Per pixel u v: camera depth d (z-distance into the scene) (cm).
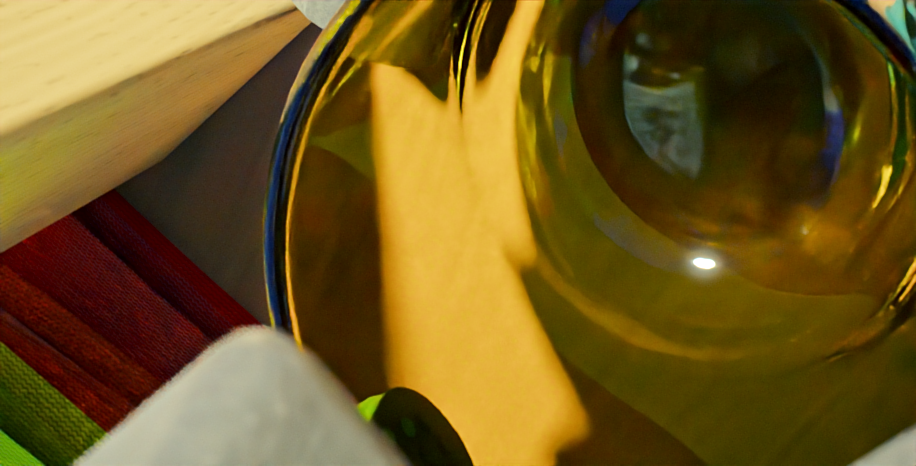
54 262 23.2
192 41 17.1
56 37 14.9
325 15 18.3
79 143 16.0
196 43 17.2
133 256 23.2
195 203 23.5
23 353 21.8
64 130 14.7
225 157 23.1
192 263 23.7
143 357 23.1
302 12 18.6
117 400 21.5
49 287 23.5
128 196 24.0
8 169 14.3
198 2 17.7
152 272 23.1
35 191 16.7
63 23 15.2
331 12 18.3
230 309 23.5
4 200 15.7
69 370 21.7
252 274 23.4
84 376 21.6
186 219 23.6
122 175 21.2
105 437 19.8
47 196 17.7
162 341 22.8
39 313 22.5
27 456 18.7
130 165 20.9
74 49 15.0
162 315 22.5
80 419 19.9
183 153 23.4
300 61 22.1
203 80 18.7
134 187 23.9
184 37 17.0
